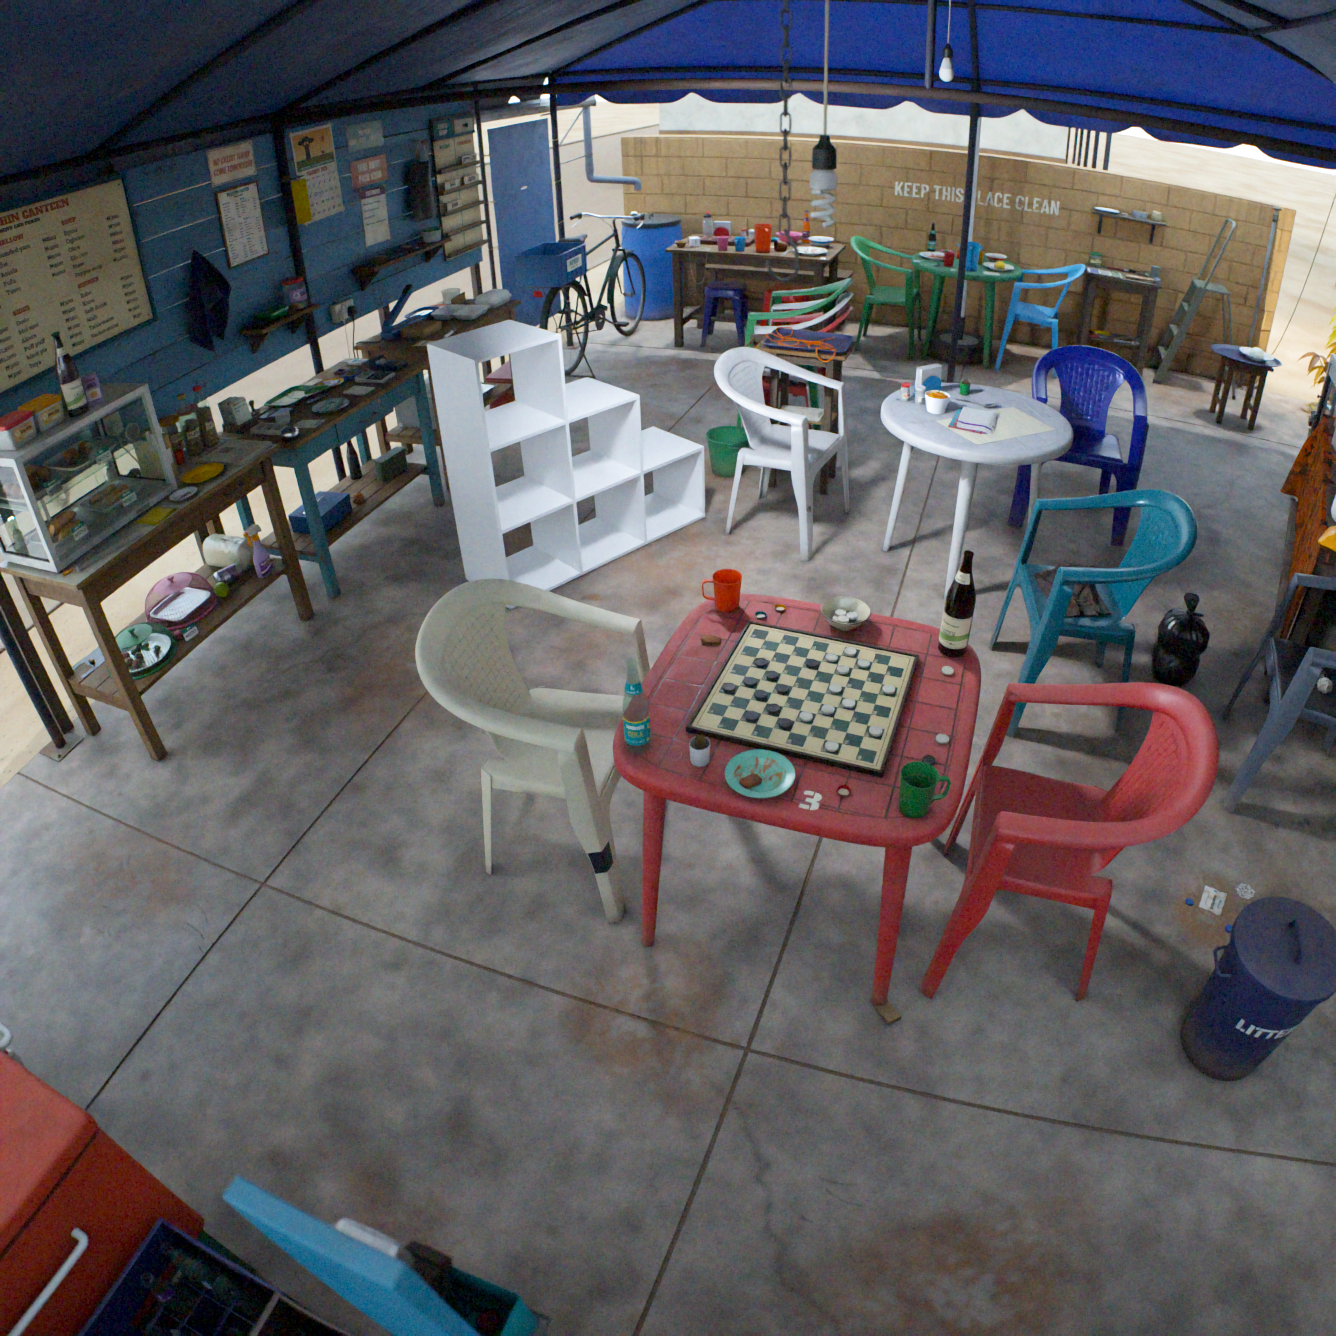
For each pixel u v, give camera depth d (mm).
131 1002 2233
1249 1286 1573
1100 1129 1948
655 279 6892
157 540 2861
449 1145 1972
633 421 3808
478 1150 1965
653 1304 1675
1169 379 6190
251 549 3520
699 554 4095
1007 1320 1597
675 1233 1813
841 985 2331
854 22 4178
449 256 4876
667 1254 1773
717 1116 2042
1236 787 2714
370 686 3377
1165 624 3212
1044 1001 2253
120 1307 1205
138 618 3299
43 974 2277
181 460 3208
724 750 2023
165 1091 2023
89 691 2968
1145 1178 1824
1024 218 6105
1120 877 2573
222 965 2359
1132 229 5853
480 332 3379
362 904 2556
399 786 2949
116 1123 1931
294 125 3579
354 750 3091
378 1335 1587
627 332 6721
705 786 1934
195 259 3183
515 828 2800
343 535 4342
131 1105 1978
